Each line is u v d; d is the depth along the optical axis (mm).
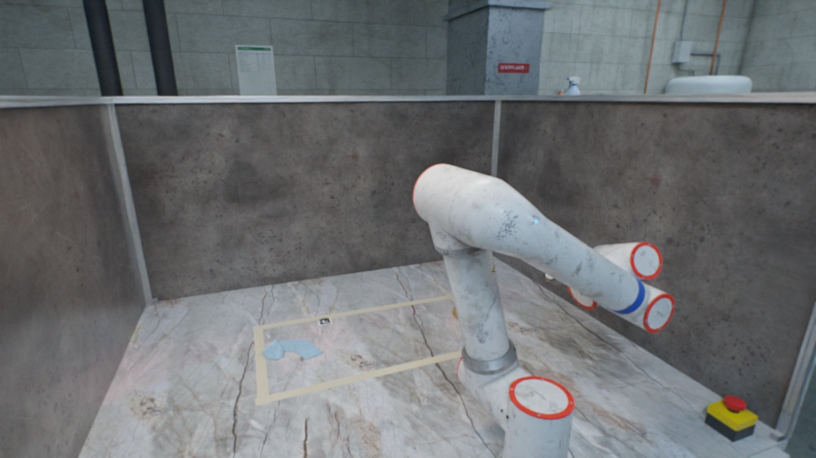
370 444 970
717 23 3640
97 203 1232
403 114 1793
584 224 1512
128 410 1080
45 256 893
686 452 944
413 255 1998
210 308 1602
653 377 1196
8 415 708
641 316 782
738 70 3873
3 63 2157
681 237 1174
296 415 1060
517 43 2293
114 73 1504
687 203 1148
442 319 1514
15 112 838
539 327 1459
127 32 2292
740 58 3840
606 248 983
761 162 973
